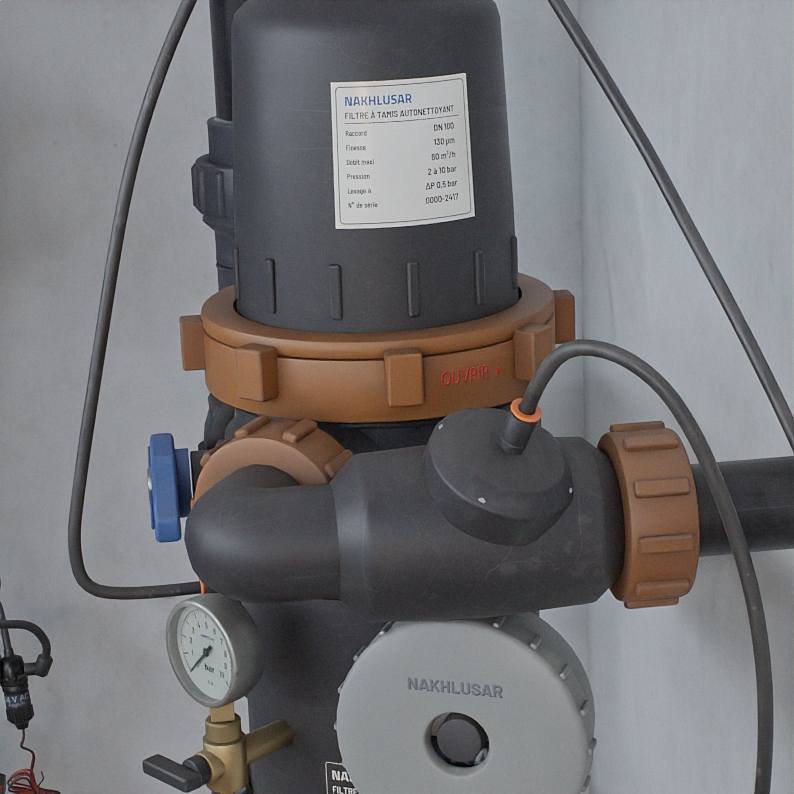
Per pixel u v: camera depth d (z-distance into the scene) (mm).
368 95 1099
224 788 1179
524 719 1076
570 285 2423
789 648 1706
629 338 2201
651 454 1038
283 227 1132
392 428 1141
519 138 2367
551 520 1011
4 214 2307
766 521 1053
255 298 1163
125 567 2440
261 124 1129
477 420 1029
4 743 2479
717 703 1949
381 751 1108
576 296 2428
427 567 1011
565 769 1079
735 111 1747
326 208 1117
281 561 1016
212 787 1181
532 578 1022
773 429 1706
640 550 1022
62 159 2299
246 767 1186
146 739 2504
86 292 2344
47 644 2143
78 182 2309
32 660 2455
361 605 1027
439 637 1080
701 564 1970
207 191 2092
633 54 2090
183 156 2317
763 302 1707
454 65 1113
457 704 1086
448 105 1114
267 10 1119
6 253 2319
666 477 1030
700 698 2012
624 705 2362
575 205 2398
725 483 962
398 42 1095
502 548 1013
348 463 1044
